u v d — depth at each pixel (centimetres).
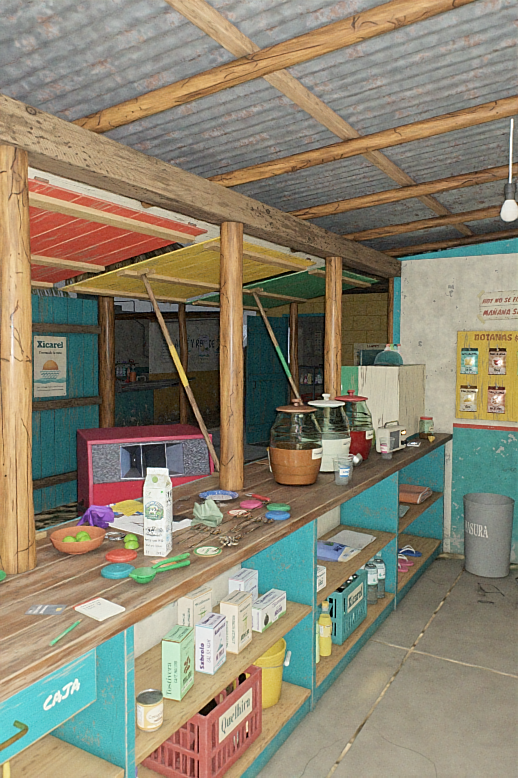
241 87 199.8
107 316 602.9
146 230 243.8
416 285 457.5
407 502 420.1
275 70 166.8
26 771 153.3
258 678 220.6
